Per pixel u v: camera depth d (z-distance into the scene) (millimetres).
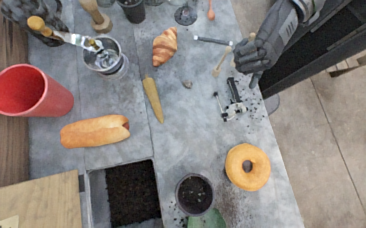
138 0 392
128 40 406
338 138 1231
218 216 308
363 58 1099
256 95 382
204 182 308
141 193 392
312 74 623
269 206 330
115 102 371
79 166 339
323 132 1239
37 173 334
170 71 390
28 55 391
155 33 412
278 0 214
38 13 316
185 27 418
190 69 392
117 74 369
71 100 355
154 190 404
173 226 318
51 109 304
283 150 1203
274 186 339
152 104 349
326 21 484
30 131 352
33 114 282
